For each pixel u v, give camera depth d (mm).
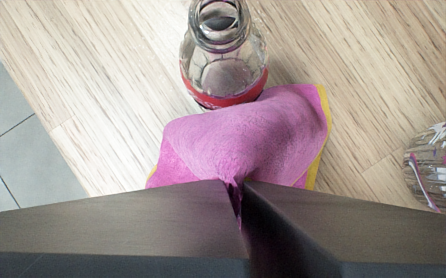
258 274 61
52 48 328
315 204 53
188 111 323
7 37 329
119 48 327
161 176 305
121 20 328
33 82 326
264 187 84
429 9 324
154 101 324
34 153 1240
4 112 1249
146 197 55
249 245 79
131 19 328
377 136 319
